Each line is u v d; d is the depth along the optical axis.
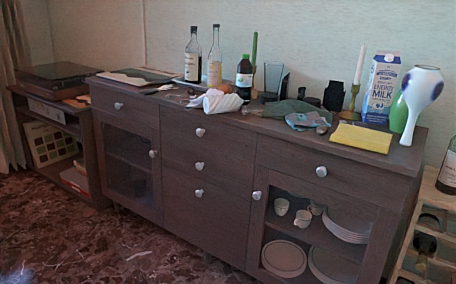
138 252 1.653
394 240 1.406
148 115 1.440
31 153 2.201
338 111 1.300
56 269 1.521
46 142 2.242
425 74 0.910
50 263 1.552
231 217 1.342
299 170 1.092
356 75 1.186
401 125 1.101
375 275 1.050
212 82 1.495
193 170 1.384
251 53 1.524
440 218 1.272
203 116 1.259
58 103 1.754
